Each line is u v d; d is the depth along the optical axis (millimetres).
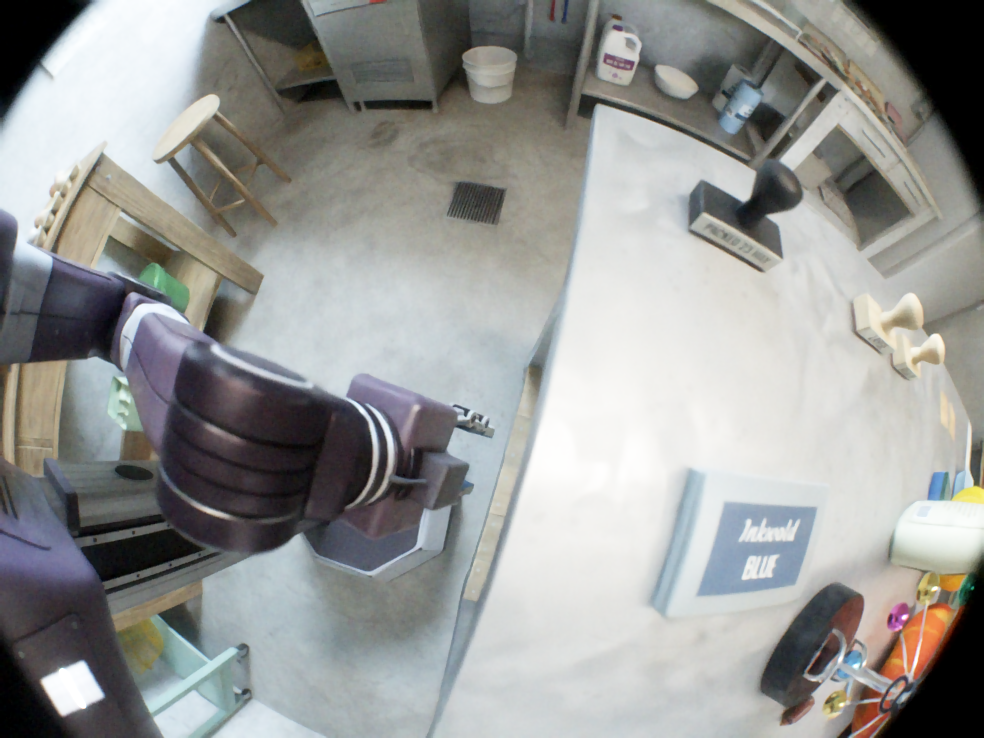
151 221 560
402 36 783
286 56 1040
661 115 927
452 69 1132
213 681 690
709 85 944
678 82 907
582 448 135
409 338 1083
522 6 881
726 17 490
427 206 1154
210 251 836
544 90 1241
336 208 1181
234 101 944
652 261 145
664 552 125
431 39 837
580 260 146
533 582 128
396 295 1107
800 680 74
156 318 153
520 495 134
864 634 84
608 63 853
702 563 108
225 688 706
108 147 456
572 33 981
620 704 112
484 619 126
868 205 729
